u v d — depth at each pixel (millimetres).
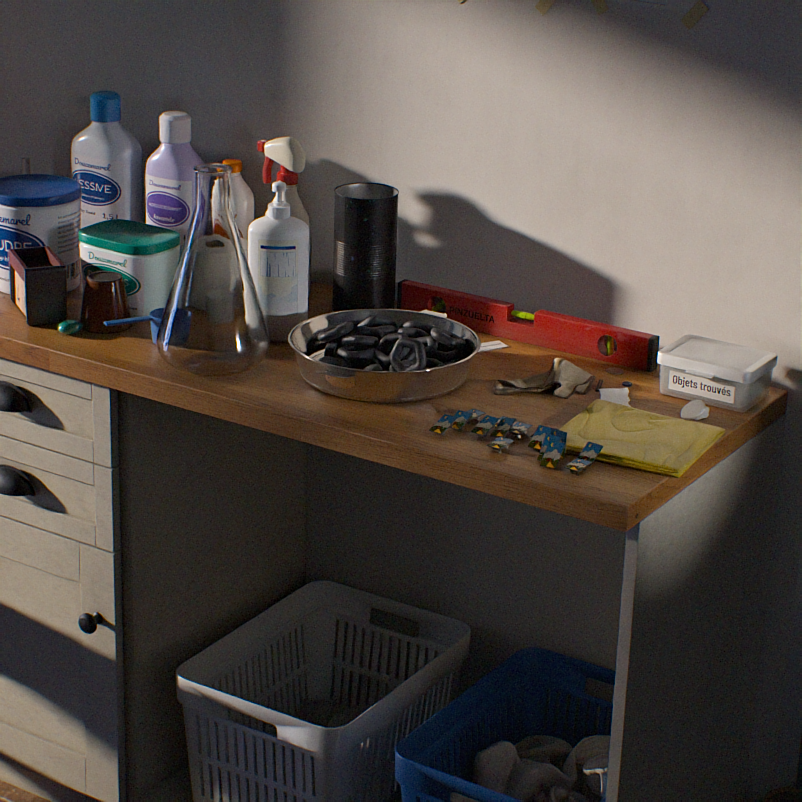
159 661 3184
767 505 2939
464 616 3339
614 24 2909
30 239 3161
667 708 2771
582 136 2990
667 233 2959
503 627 3301
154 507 3082
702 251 2936
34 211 3144
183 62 3364
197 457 3149
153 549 3104
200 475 3167
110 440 2986
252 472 3291
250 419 2796
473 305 3098
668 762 2822
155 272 3095
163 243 3090
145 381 2885
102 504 3034
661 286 2990
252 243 2984
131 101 3451
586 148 2992
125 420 2985
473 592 3314
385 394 2795
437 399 2827
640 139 2939
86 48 3472
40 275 3044
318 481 3429
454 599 3340
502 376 2924
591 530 3150
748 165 2857
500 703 3175
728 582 2869
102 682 3149
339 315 3005
